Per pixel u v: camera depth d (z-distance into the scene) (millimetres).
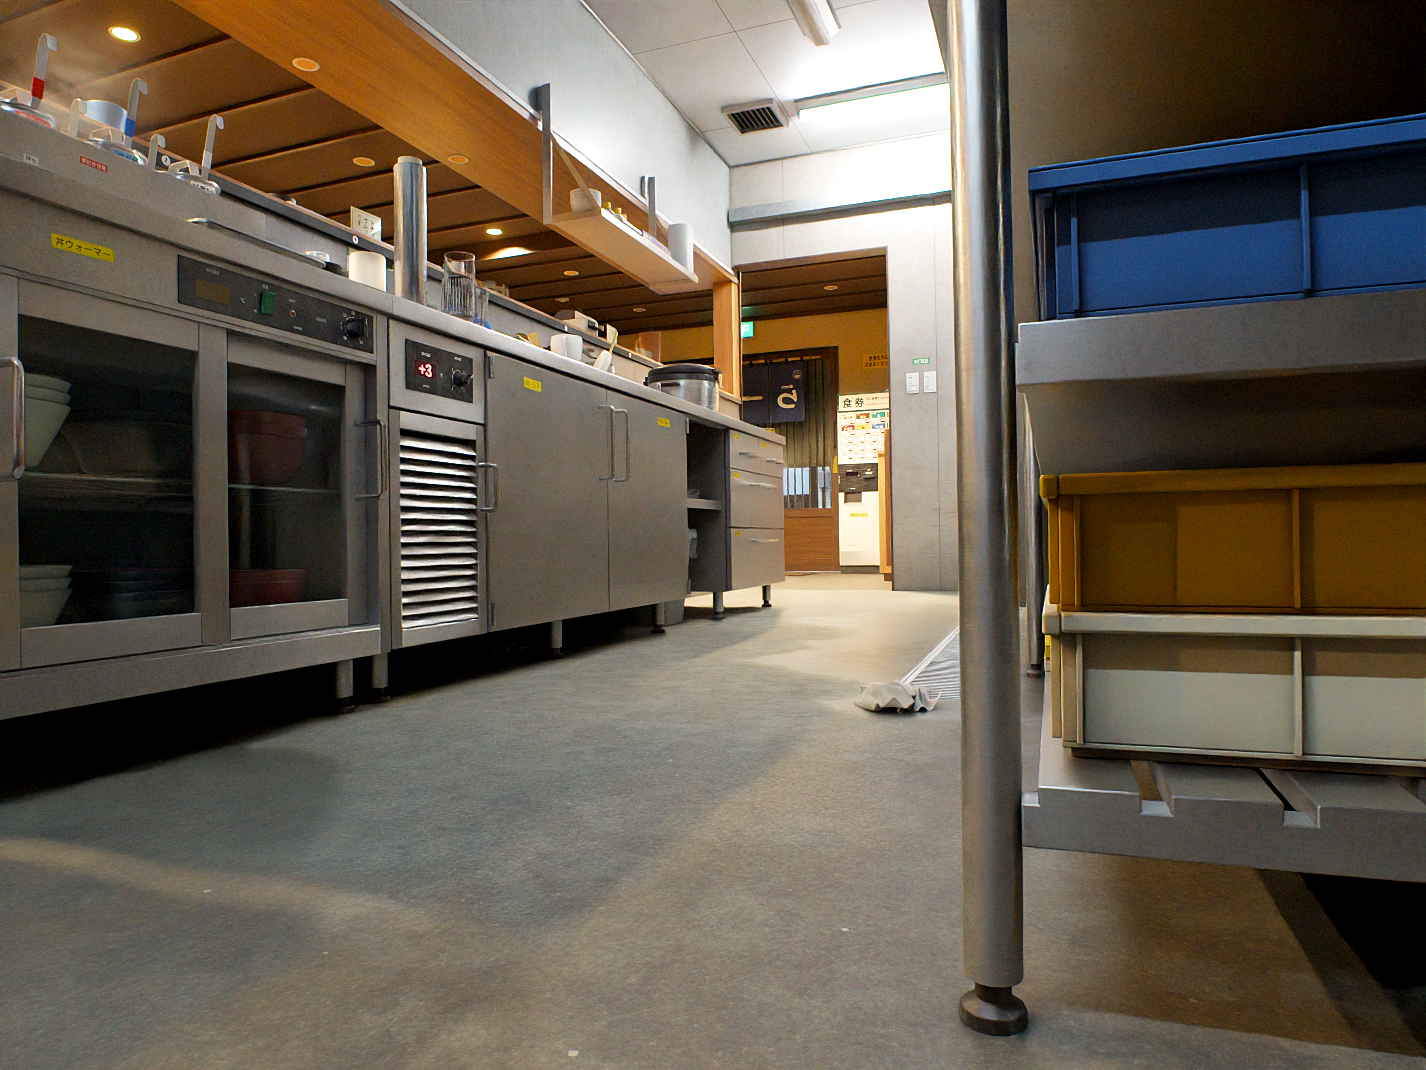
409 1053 551
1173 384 622
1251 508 582
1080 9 748
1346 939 681
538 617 2209
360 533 1688
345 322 1618
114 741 1455
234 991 630
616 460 2617
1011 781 565
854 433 7943
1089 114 939
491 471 2033
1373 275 528
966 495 574
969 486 572
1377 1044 539
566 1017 593
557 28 3690
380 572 1697
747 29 4128
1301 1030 557
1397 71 849
